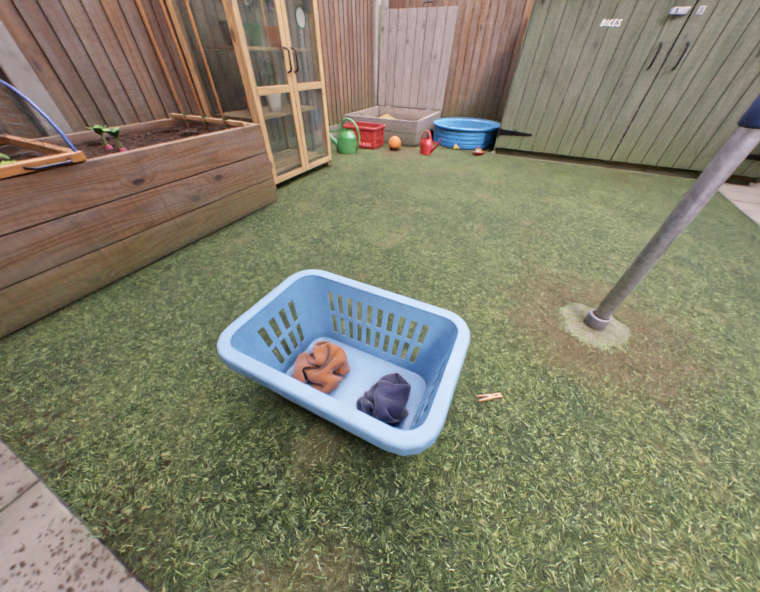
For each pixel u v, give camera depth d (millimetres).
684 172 2338
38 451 687
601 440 723
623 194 2049
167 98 1701
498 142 2766
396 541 568
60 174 953
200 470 660
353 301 824
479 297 1149
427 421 503
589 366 897
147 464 666
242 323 680
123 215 1145
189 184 1339
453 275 1262
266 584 519
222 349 620
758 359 926
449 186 2132
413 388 826
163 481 642
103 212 1086
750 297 1170
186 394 806
